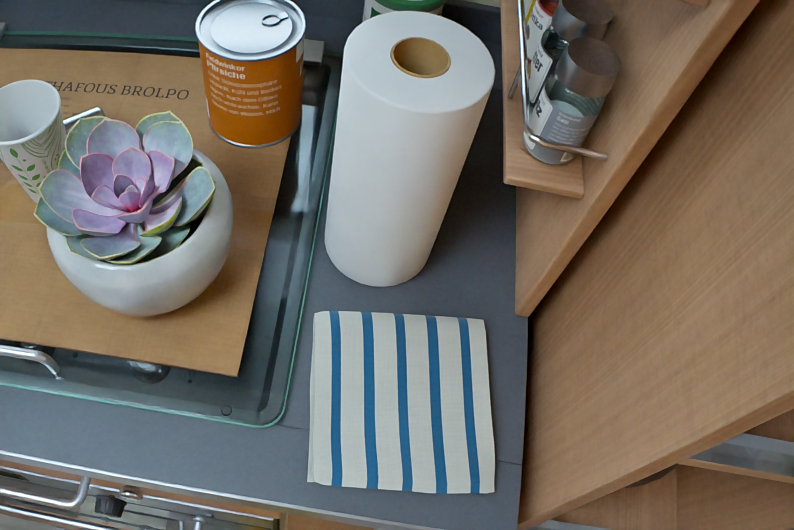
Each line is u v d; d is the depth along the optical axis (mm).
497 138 650
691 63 290
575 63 352
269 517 707
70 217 478
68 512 1036
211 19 544
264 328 623
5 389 567
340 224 534
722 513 524
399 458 528
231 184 618
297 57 546
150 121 507
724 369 290
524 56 420
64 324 572
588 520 603
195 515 780
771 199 262
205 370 555
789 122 251
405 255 540
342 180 484
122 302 504
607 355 437
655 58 327
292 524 705
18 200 620
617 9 387
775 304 254
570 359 510
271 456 543
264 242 595
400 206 472
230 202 514
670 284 355
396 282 584
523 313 574
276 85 557
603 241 467
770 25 268
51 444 550
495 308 584
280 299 633
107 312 575
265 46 531
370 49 394
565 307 537
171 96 659
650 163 394
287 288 633
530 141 425
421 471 524
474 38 398
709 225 316
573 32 375
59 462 544
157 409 549
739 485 506
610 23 371
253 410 596
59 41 712
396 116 386
